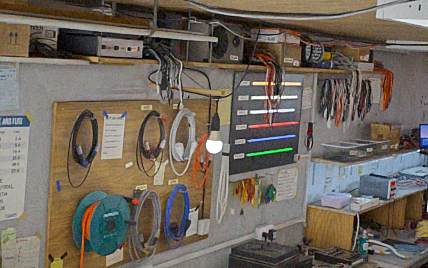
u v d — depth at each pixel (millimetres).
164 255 3987
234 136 4437
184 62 3423
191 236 4155
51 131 3181
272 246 4432
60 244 3278
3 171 2981
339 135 5806
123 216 3408
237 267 4295
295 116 5093
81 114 3224
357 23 3759
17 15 2145
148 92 3707
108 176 3499
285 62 4322
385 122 6645
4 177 2989
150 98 3733
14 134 3008
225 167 4315
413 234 6001
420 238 5925
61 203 3254
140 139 3597
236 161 4490
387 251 5421
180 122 3944
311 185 5451
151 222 3825
